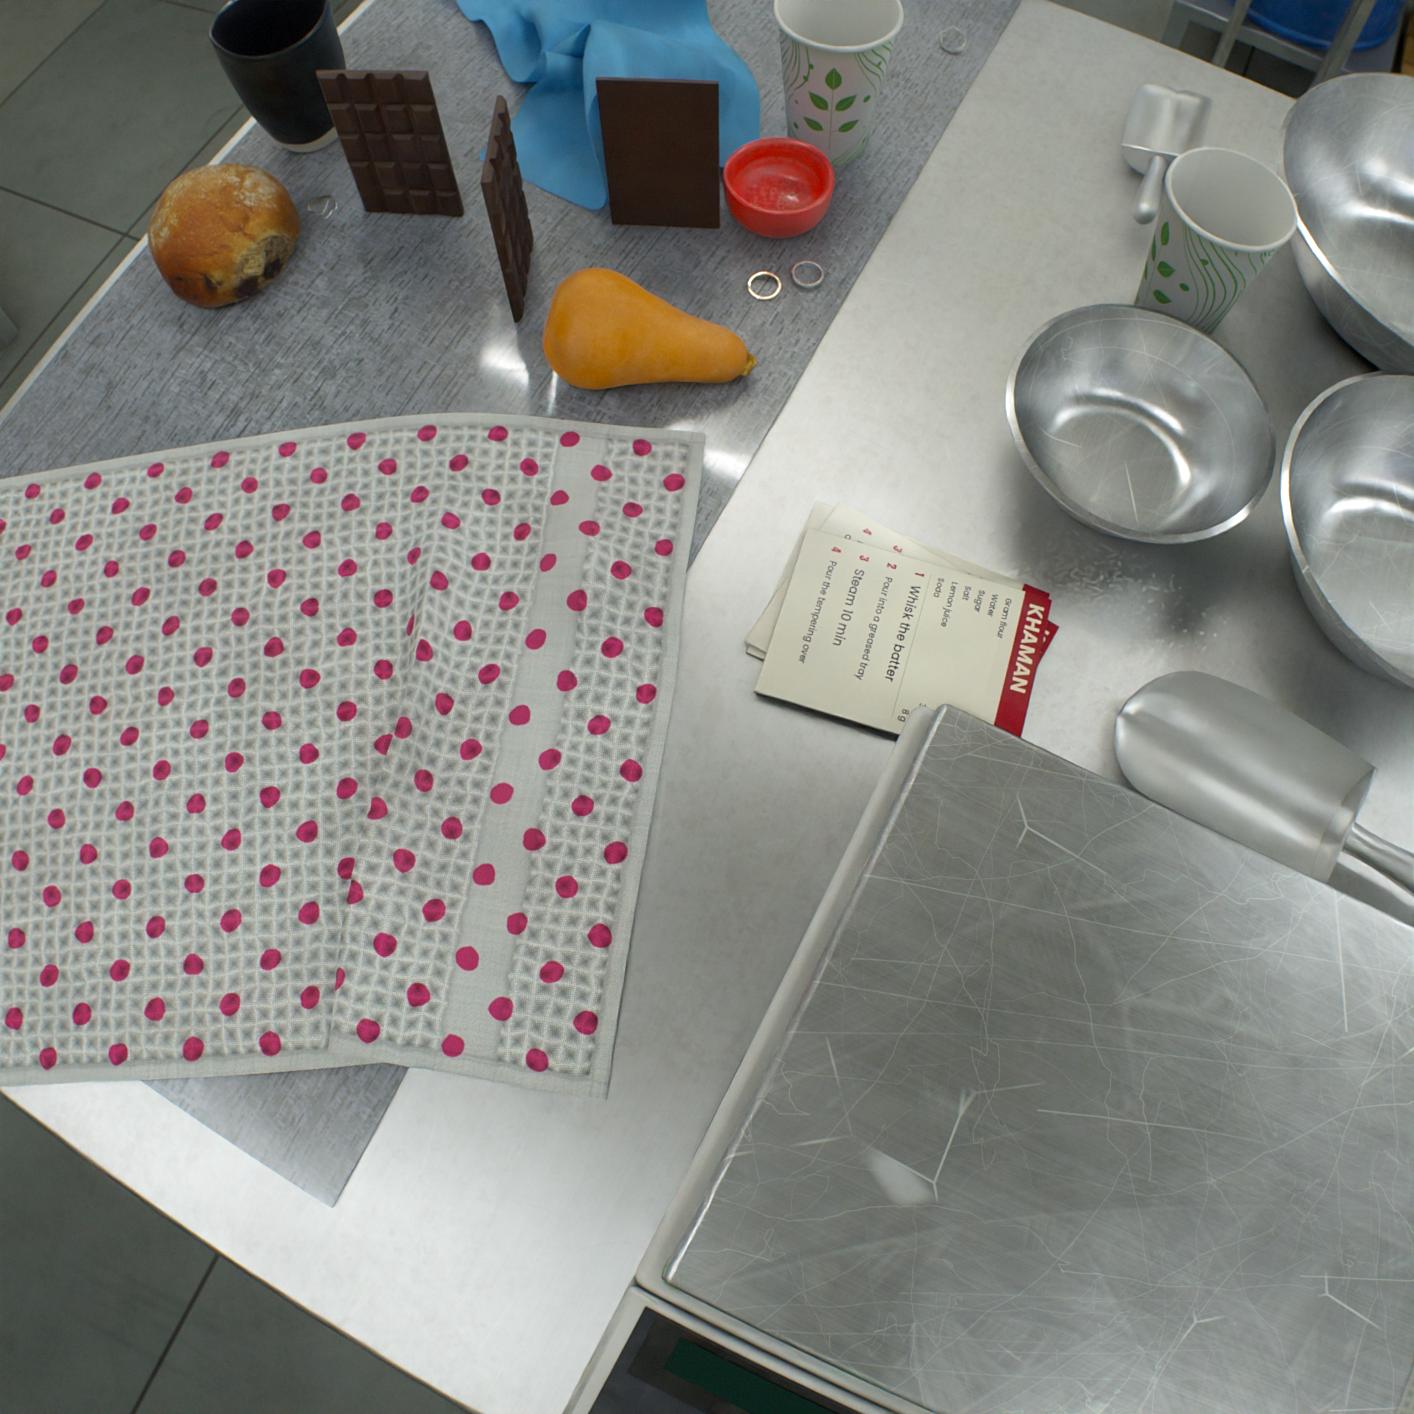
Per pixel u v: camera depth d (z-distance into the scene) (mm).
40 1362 1201
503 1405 482
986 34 794
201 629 619
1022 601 620
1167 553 637
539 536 632
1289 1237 411
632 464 653
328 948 556
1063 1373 396
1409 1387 625
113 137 1925
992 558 636
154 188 1869
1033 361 632
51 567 635
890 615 617
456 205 717
